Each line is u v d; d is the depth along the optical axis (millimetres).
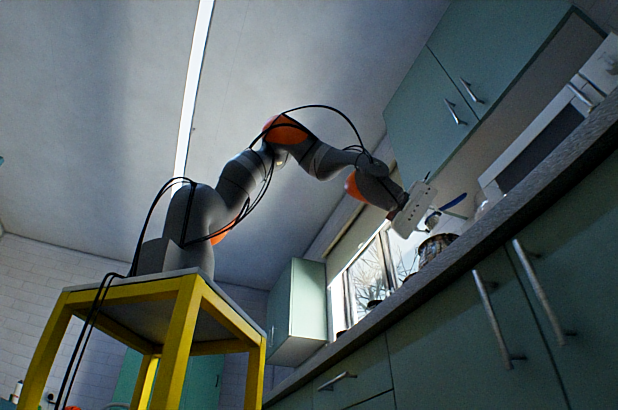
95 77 2069
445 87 1289
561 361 397
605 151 406
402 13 1828
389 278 2118
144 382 880
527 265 449
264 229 3278
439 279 643
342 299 2637
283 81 2139
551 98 985
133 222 3182
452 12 1361
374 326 809
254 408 761
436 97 1335
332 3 1791
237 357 3520
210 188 1044
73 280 3331
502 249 549
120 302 682
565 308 416
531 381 429
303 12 1826
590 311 381
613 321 348
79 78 2066
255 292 4126
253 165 1130
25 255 3260
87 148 2502
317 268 2870
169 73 2078
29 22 1752
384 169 1091
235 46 1964
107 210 3049
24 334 2786
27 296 3016
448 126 1210
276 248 3520
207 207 987
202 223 948
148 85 2133
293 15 1838
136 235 3337
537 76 932
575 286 411
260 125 2385
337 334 1171
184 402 2657
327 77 2122
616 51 544
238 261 3699
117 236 3350
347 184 1157
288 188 2859
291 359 2784
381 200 1094
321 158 1149
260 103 2255
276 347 2587
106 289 652
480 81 1091
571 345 392
